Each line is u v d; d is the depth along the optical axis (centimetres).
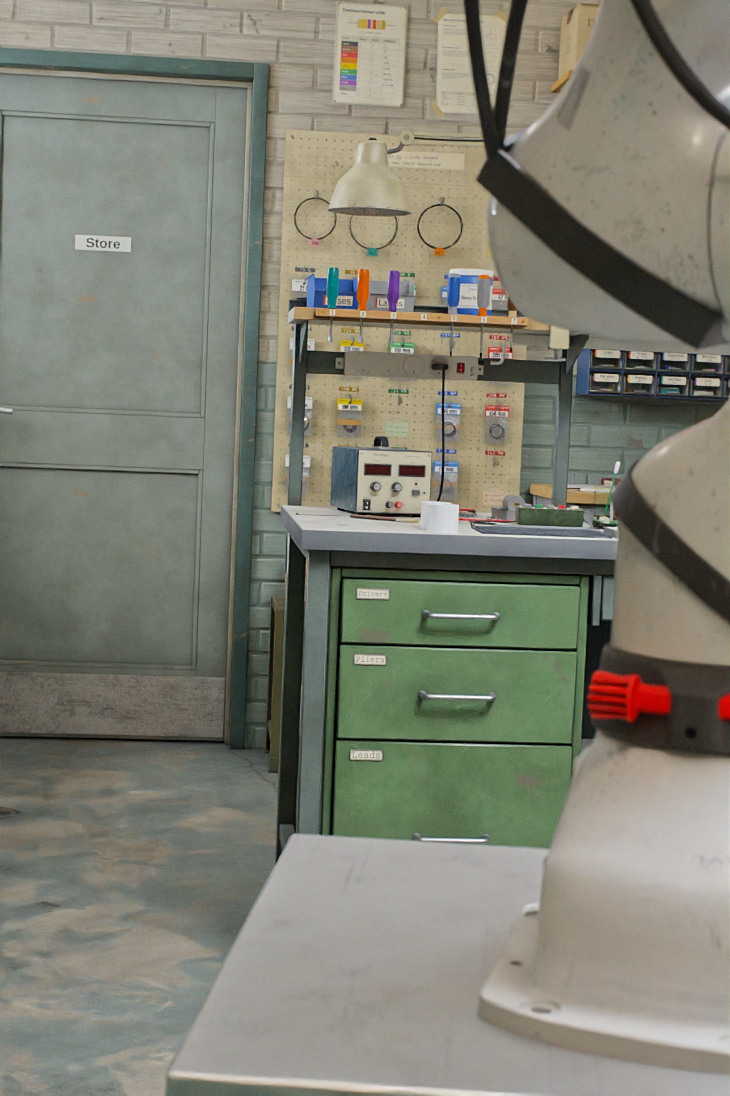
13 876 408.7
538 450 572.7
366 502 372.0
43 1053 299.4
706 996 71.1
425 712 332.8
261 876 417.5
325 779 333.8
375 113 559.7
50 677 572.3
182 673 576.2
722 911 71.4
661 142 78.0
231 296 568.4
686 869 72.6
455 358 399.2
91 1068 293.6
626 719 77.6
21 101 558.0
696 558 77.8
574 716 337.3
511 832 336.1
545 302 84.0
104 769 530.9
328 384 562.1
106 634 574.2
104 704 574.5
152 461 570.2
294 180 556.3
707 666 78.0
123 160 563.3
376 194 374.9
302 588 396.9
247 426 562.2
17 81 557.4
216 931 372.5
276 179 558.4
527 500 573.5
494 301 564.9
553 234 81.2
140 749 563.6
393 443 565.4
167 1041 307.4
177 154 564.7
